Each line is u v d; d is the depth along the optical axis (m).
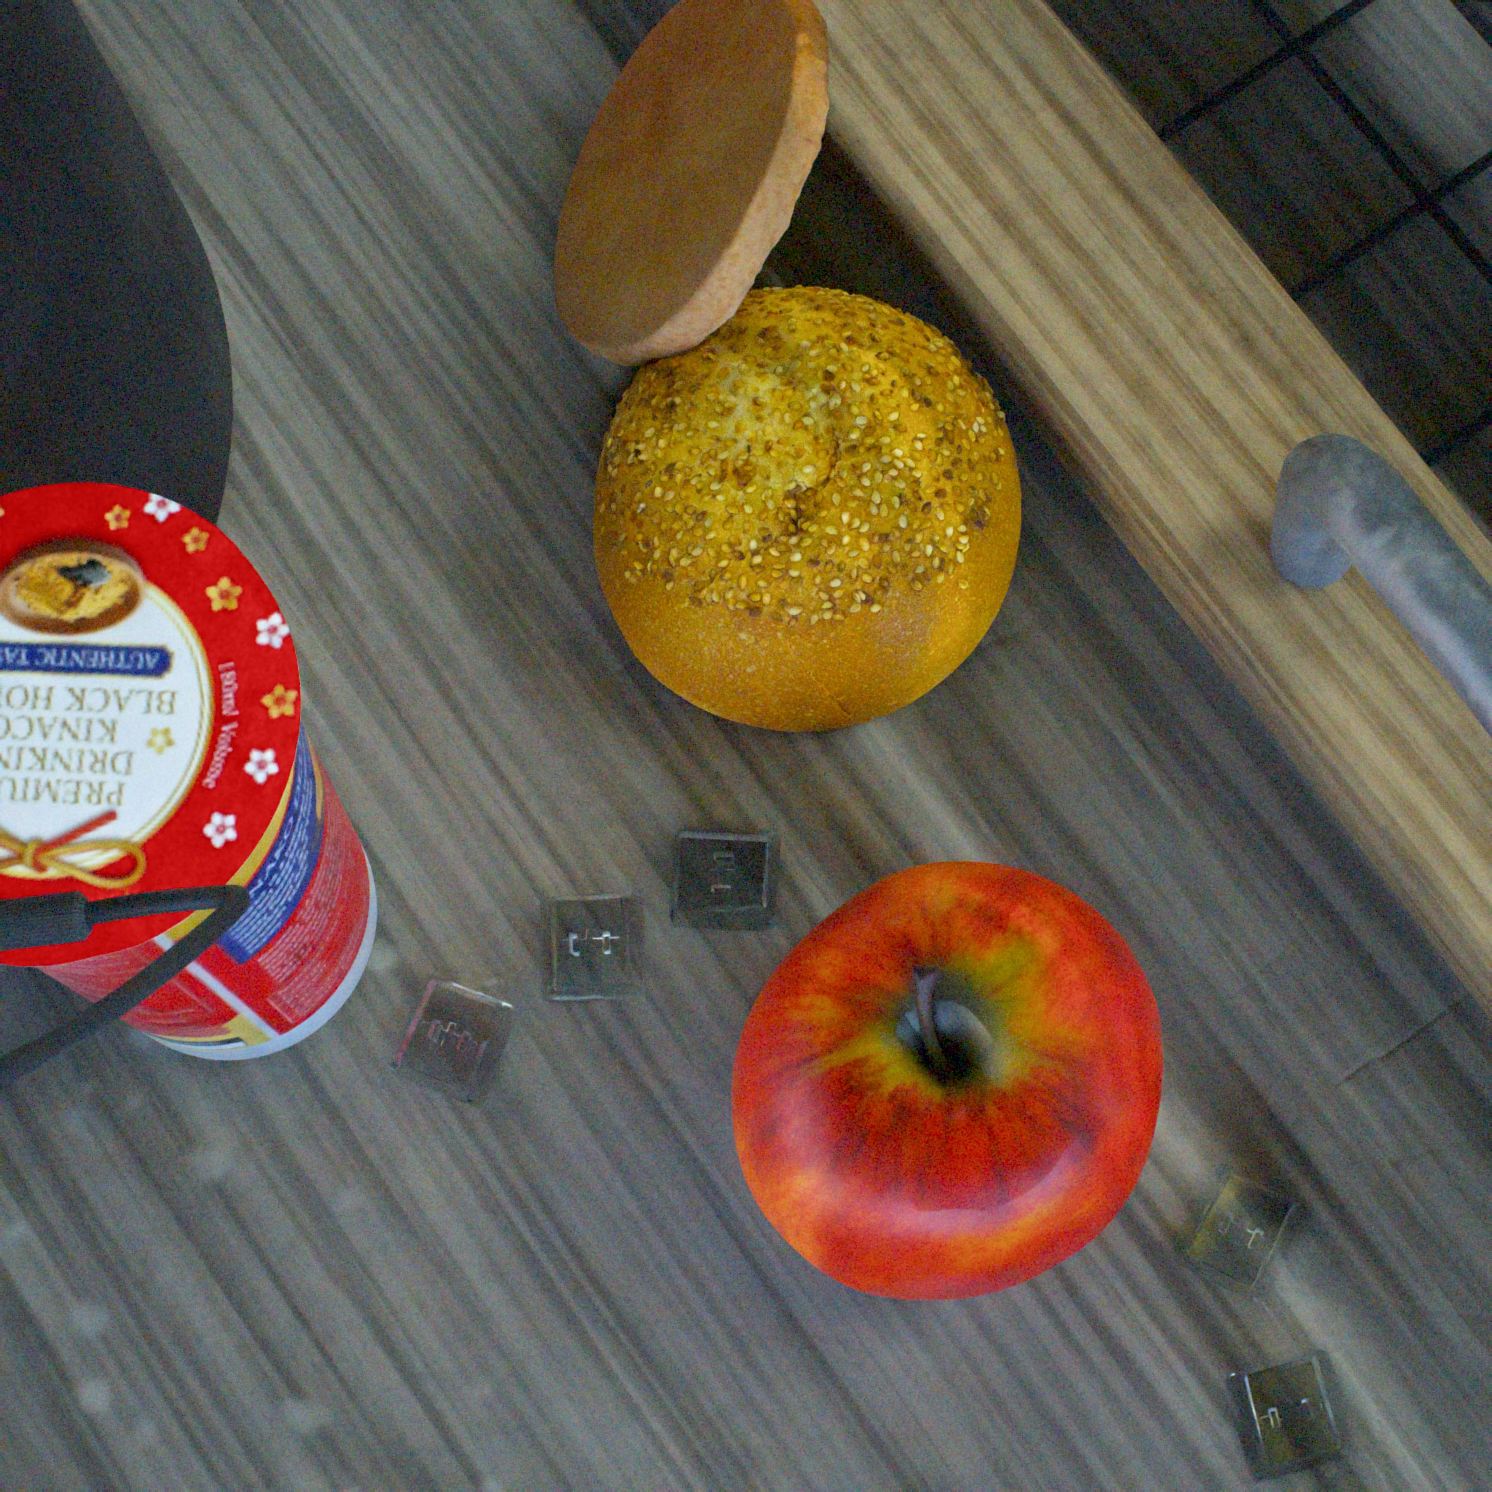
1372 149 0.621
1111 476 0.585
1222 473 0.583
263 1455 0.571
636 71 0.622
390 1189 0.583
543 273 0.629
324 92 0.644
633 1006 0.588
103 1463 0.573
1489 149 0.619
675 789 0.598
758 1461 0.564
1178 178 0.599
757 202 0.573
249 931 0.522
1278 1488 0.555
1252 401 0.586
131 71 0.649
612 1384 0.570
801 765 0.598
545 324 0.626
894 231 0.613
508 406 0.622
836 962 0.529
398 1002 0.592
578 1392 0.570
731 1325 0.571
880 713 0.588
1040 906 0.529
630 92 0.621
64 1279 0.583
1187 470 0.583
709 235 0.581
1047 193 0.600
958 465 0.580
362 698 0.608
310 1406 0.573
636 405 0.591
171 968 0.377
